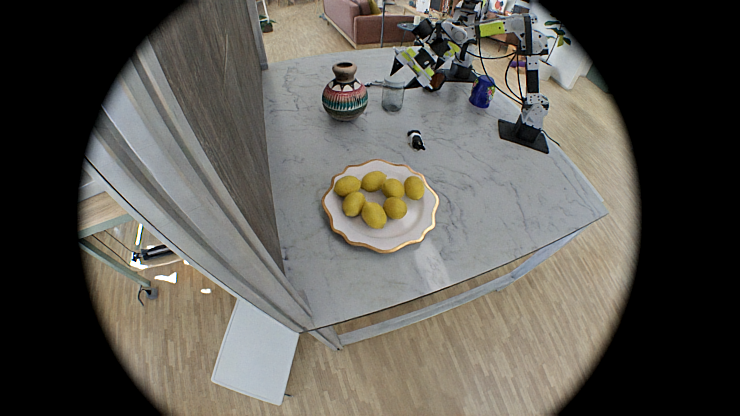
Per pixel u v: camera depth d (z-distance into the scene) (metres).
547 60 2.948
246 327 1.068
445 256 0.589
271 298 0.281
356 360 1.197
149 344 1.156
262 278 0.227
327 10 3.619
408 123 0.871
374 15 2.630
